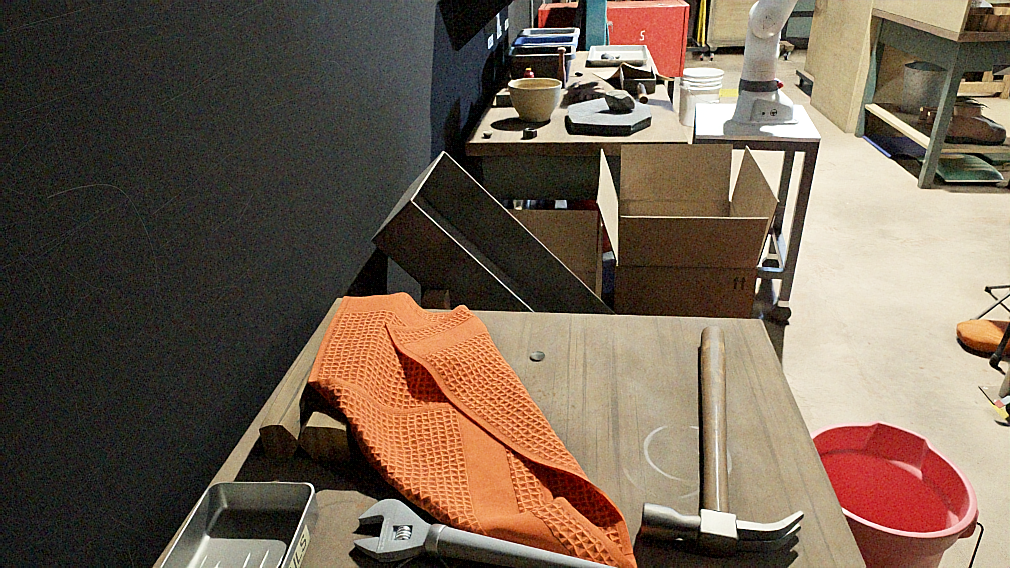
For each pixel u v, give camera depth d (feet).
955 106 11.289
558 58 7.928
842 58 15.092
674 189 5.772
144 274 1.902
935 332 7.682
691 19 24.860
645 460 2.137
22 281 1.491
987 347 7.191
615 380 2.519
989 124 11.306
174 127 2.023
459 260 3.509
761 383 2.467
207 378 2.234
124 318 1.824
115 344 1.792
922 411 6.477
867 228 10.301
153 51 1.918
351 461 2.187
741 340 2.725
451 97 6.037
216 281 2.274
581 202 7.913
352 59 3.515
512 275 4.481
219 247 2.287
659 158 5.731
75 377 1.654
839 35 15.310
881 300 8.366
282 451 2.193
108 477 1.778
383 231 3.484
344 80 3.408
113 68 1.759
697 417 2.312
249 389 2.517
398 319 2.736
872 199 11.340
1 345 1.442
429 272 3.567
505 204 10.176
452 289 3.600
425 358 2.503
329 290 3.278
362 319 2.687
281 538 1.907
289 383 2.338
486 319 2.953
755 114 7.434
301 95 2.906
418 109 4.889
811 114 16.376
